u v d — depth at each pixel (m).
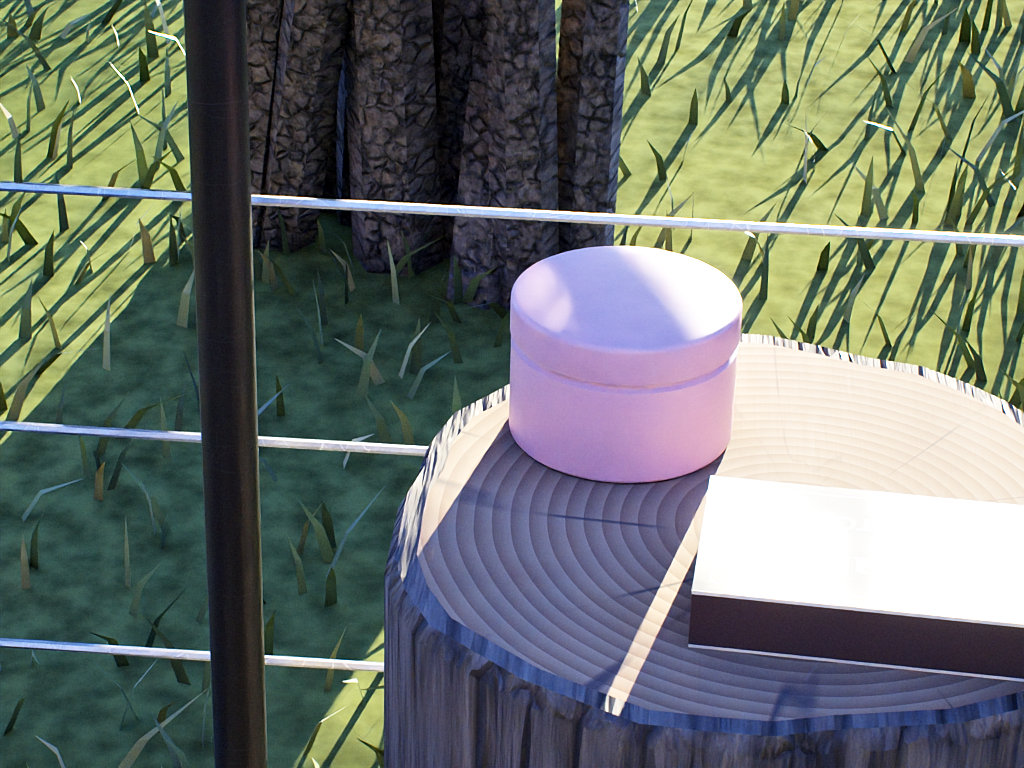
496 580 0.787
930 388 0.899
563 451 0.838
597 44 1.925
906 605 0.744
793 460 0.854
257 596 1.016
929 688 0.743
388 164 1.964
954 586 0.754
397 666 0.791
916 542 0.774
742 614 0.750
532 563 0.796
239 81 0.909
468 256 1.970
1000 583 0.755
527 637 0.761
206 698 1.473
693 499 0.831
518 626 0.766
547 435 0.840
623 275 0.857
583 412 0.828
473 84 1.962
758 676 0.746
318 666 1.110
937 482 0.844
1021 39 2.473
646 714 0.729
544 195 1.935
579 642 0.759
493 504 0.826
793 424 0.875
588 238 1.970
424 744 0.783
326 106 1.962
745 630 0.753
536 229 1.941
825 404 0.887
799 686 0.743
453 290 1.978
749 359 0.915
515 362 0.846
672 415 0.828
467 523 0.815
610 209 1.977
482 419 0.873
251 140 1.992
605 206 1.965
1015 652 0.743
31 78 2.266
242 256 0.942
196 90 0.908
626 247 0.877
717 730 0.724
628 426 0.827
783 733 0.723
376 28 1.908
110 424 1.758
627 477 0.836
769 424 0.875
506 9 1.875
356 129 1.963
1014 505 0.794
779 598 0.746
